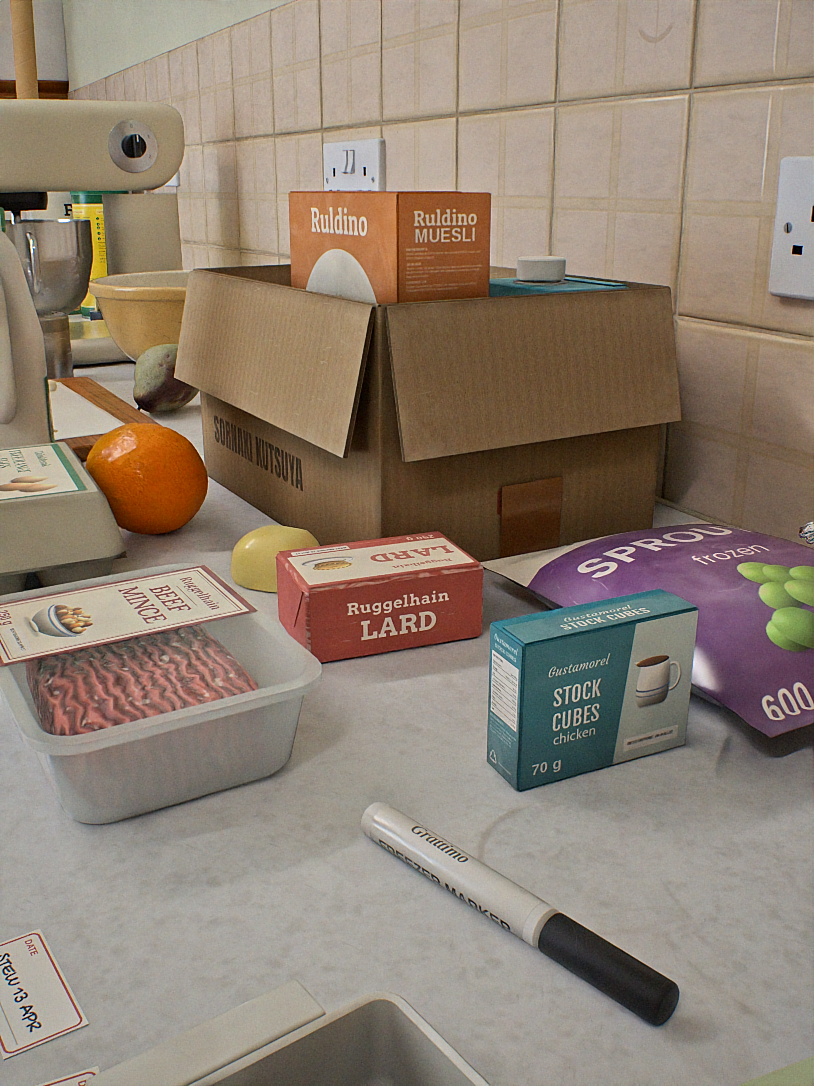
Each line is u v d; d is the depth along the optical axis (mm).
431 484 617
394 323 568
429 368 580
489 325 599
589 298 634
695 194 715
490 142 924
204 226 1667
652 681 430
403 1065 268
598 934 337
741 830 391
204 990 313
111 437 702
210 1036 255
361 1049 270
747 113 663
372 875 367
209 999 310
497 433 606
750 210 674
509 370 607
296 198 694
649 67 734
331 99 1192
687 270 734
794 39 621
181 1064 247
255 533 629
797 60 622
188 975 319
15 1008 305
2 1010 304
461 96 953
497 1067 285
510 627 410
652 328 661
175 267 1481
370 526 618
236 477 805
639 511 712
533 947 331
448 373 587
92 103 1366
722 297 708
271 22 1309
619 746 433
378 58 1080
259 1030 257
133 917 345
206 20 1538
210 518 761
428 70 997
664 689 435
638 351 656
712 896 355
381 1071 274
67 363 1276
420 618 540
